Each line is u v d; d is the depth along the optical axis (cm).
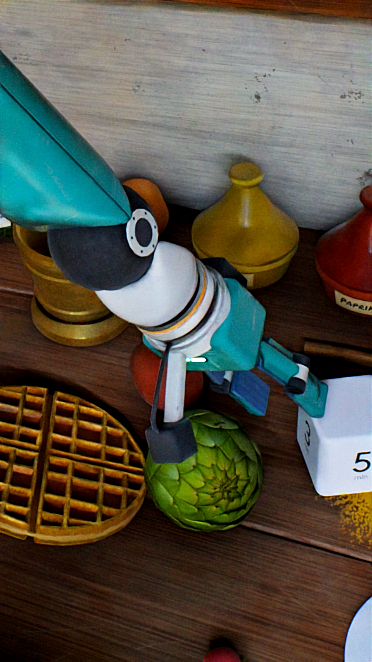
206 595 78.5
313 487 85.7
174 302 68.1
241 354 71.3
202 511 78.2
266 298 105.6
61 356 101.6
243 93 109.1
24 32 116.5
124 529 84.2
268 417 92.5
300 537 81.9
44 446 88.1
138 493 83.6
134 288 68.5
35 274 99.4
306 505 84.3
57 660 75.3
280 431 91.0
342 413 83.4
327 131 107.3
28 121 60.1
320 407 77.8
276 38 104.3
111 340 102.8
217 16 105.8
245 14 104.4
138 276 67.2
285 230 104.0
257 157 112.4
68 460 85.8
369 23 99.6
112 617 77.8
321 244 102.6
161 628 76.6
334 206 111.5
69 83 117.6
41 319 104.1
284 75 106.1
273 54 105.4
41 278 98.9
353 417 82.9
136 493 83.7
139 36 110.7
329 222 112.8
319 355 97.6
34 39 116.4
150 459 81.7
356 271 98.0
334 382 86.2
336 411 83.6
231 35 106.2
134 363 94.0
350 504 84.0
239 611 77.1
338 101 105.1
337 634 74.9
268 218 103.4
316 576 78.9
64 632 77.1
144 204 67.2
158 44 110.2
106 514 81.5
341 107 105.3
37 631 77.4
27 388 94.2
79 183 62.5
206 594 78.6
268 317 103.3
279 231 103.5
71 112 119.5
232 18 105.2
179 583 79.6
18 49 118.1
